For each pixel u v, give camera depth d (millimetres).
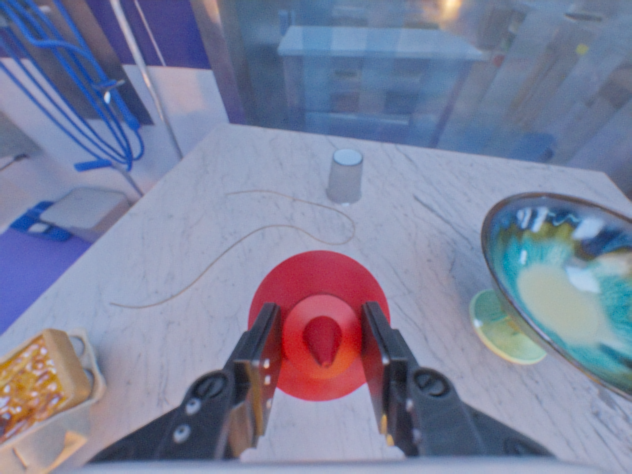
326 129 2178
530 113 2411
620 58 1568
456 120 2667
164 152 1055
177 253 420
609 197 532
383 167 595
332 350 73
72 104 935
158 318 345
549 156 2212
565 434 263
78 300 361
